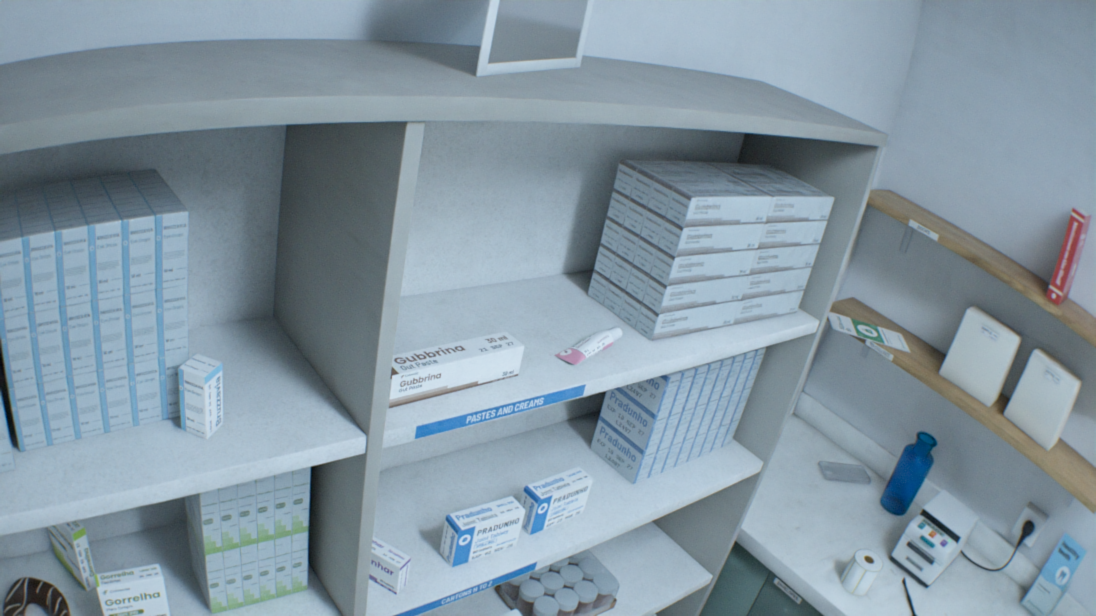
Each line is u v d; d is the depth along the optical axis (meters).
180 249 0.667
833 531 1.668
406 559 0.987
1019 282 1.355
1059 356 1.445
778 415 1.390
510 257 1.160
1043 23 1.281
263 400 0.805
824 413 2.029
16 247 0.555
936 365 1.645
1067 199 1.361
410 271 1.062
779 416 1.388
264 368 0.857
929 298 1.737
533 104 0.700
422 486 1.201
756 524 1.650
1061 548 1.415
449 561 1.063
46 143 0.455
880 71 1.580
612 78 0.911
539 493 1.128
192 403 0.713
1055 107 1.329
